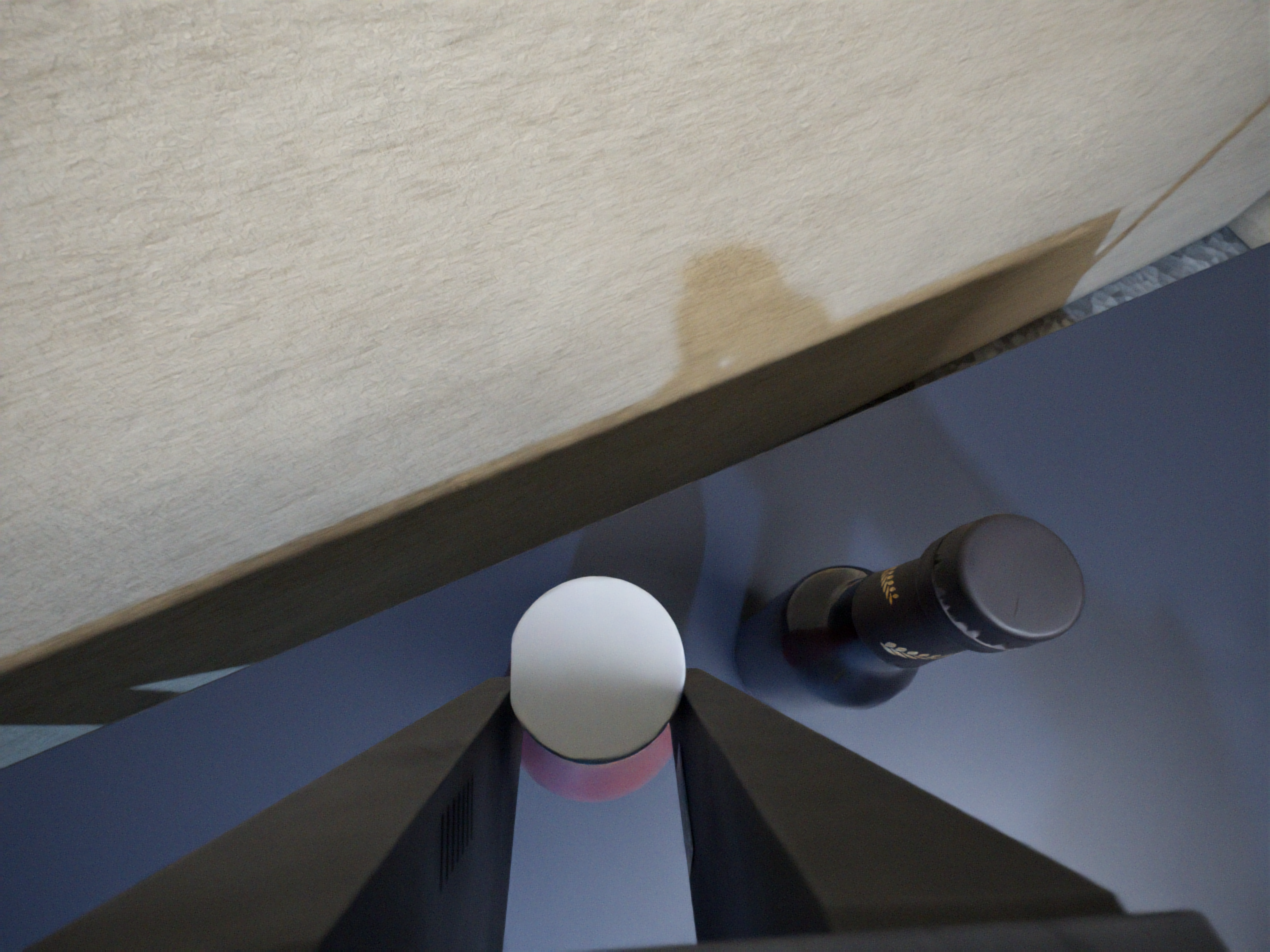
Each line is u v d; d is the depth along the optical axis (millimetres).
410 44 258
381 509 604
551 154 340
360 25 243
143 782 300
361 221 318
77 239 260
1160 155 820
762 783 62
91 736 307
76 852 288
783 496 375
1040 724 333
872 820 52
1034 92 530
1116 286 1377
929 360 1173
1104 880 306
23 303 271
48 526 398
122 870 287
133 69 220
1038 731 331
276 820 58
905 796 57
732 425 922
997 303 1059
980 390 411
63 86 215
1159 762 329
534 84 300
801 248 565
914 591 171
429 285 380
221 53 229
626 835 303
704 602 348
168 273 292
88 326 295
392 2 241
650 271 481
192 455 407
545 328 478
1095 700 339
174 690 746
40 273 264
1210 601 364
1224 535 380
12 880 283
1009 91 510
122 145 239
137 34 213
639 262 464
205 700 315
